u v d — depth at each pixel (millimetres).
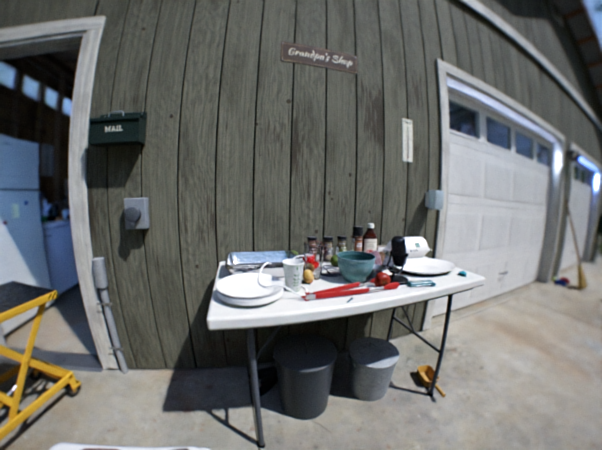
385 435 856
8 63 1334
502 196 2058
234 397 1094
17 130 1622
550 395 843
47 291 793
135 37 905
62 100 2290
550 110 2065
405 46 1351
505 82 1714
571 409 710
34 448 503
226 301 690
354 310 744
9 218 1178
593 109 2720
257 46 1106
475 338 1561
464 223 1908
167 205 1117
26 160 1321
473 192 1898
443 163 1547
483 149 1881
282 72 1170
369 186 1420
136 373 1137
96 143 880
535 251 2496
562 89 2166
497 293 2292
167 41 964
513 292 2358
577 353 1092
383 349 1153
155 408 922
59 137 2375
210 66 1059
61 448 355
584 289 2137
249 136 1183
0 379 645
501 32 1638
